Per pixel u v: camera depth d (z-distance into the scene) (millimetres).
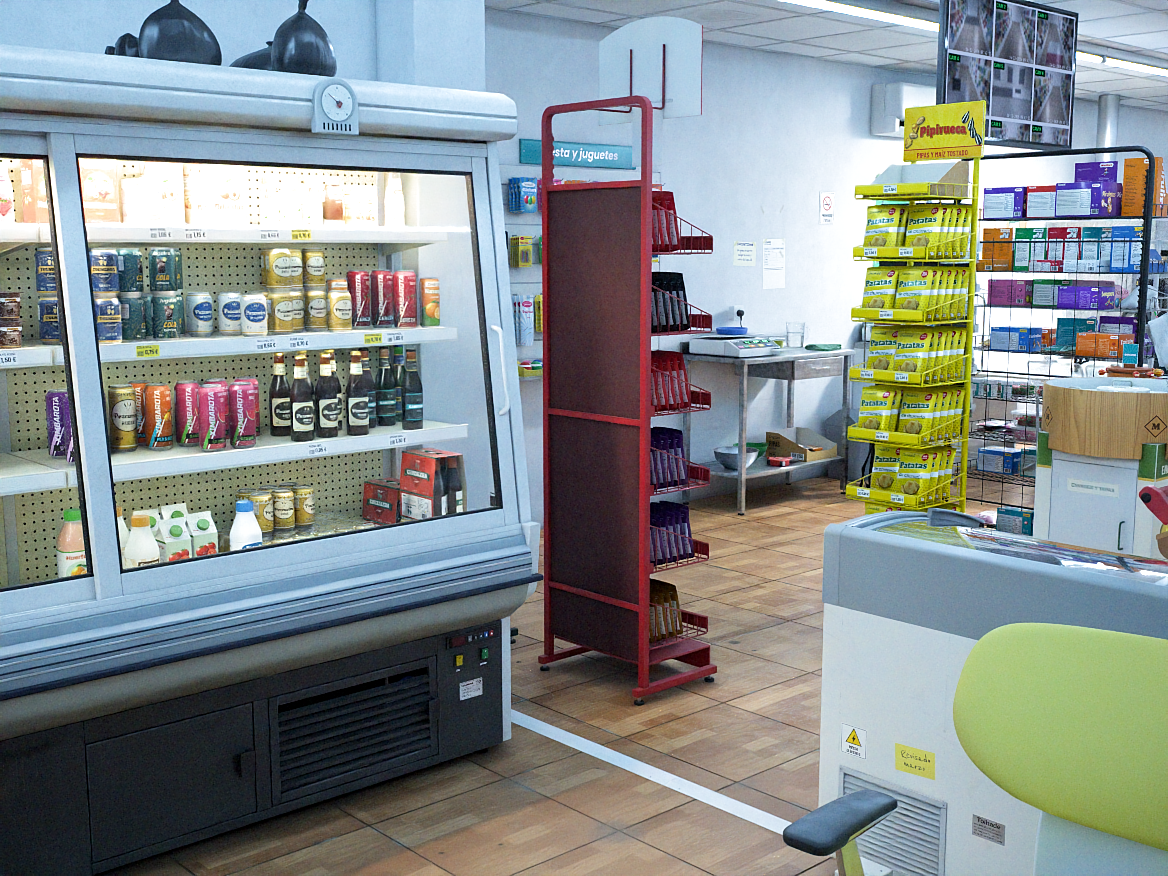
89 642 2800
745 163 7593
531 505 6769
